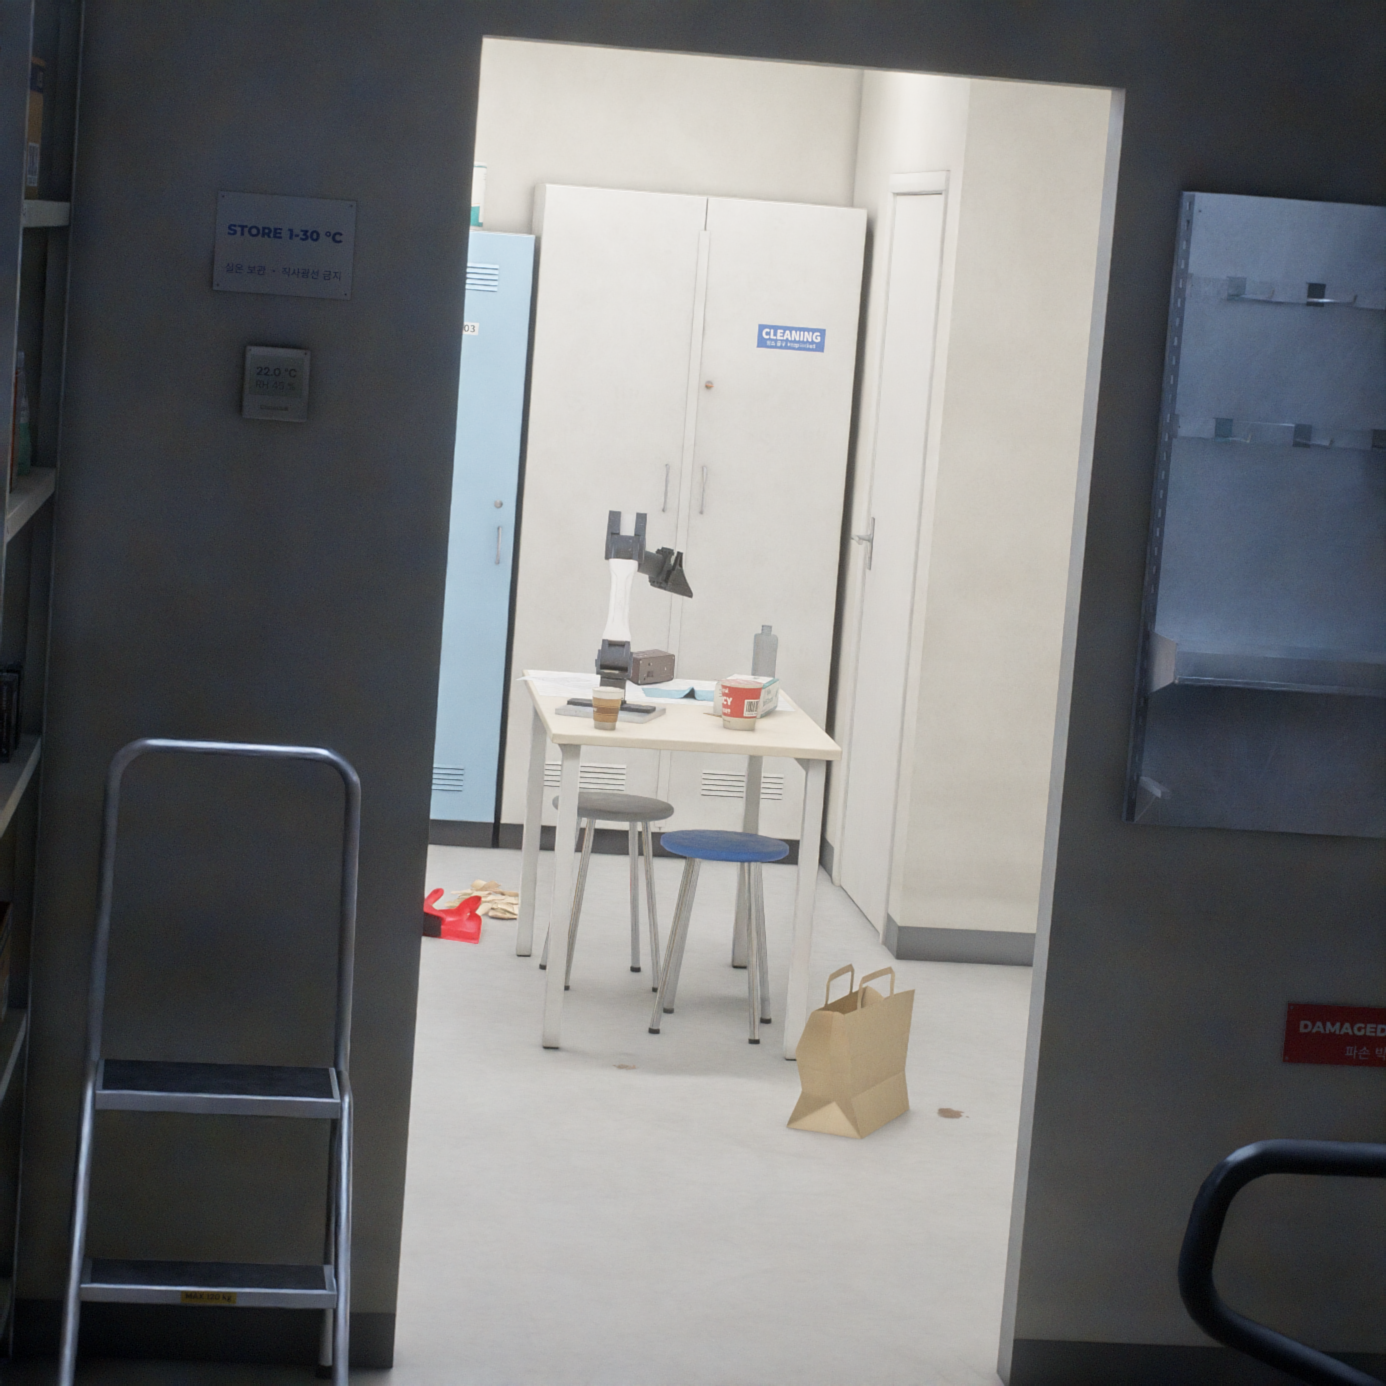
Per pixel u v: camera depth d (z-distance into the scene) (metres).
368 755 5.516
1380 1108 5.772
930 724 9.190
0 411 4.383
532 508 10.306
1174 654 5.429
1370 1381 2.599
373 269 5.418
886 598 9.782
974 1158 7.260
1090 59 5.496
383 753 5.518
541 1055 7.876
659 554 8.624
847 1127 7.371
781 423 10.352
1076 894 5.669
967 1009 8.709
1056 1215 5.736
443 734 10.364
